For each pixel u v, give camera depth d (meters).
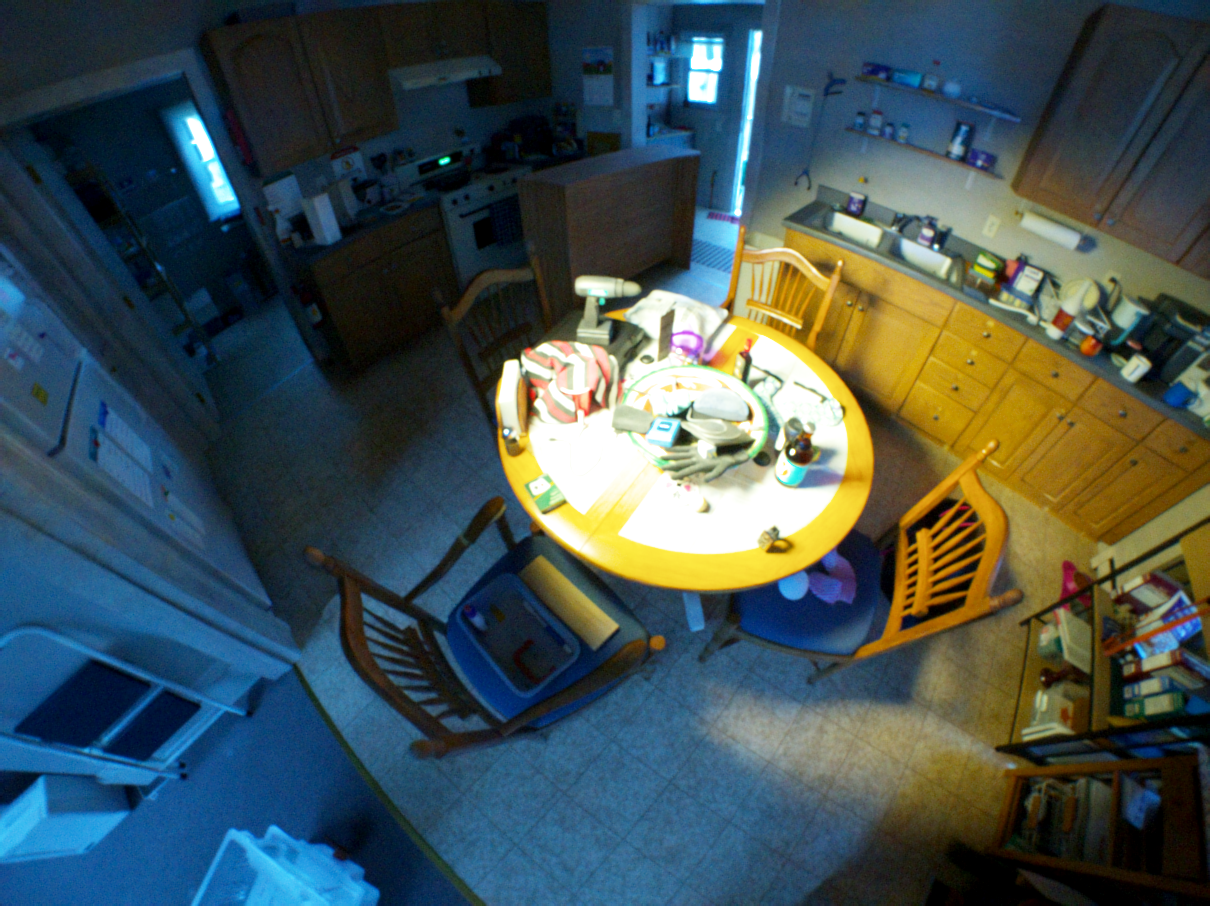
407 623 1.550
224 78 1.194
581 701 0.965
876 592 1.093
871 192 1.893
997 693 1.205
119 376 1.390
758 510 0.979
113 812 0.839
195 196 2.725
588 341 1.246
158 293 2.206
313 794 1.081
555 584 1.137
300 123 1.579
